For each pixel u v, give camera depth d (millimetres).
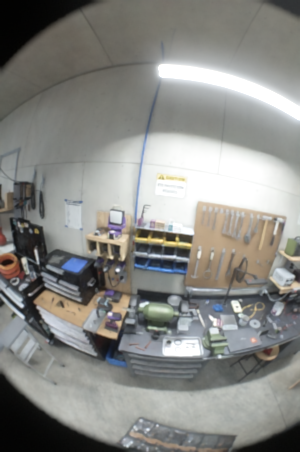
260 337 844
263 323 1000
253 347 751
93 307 1011
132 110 975
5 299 548
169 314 889
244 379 881
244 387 757
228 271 1271
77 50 374
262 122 1024
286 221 1243
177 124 1026
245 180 1151
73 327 744
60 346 879
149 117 975
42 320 896
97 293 1202
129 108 968
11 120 725
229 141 1068
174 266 1128
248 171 1128
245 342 796
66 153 1016
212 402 612
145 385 807
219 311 1204
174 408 538
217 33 389
